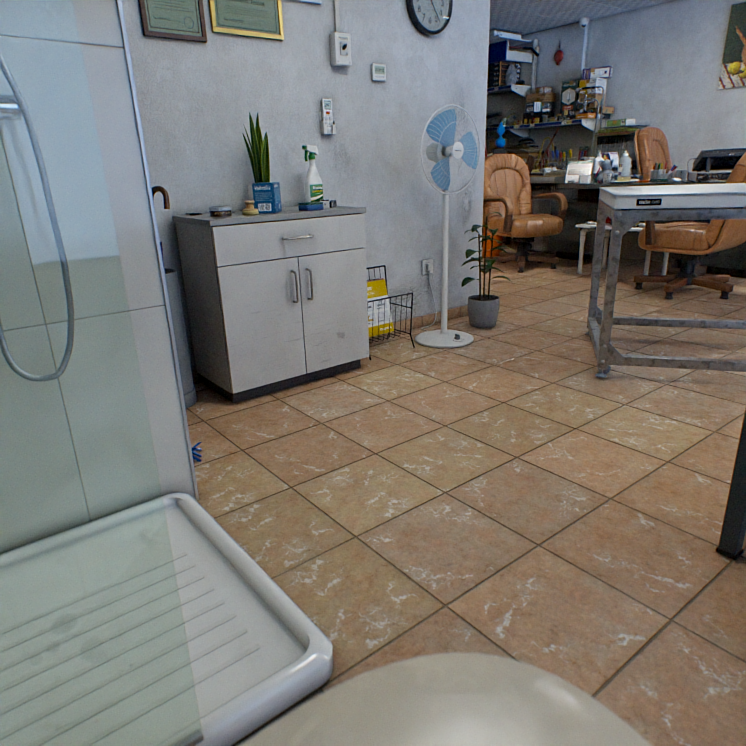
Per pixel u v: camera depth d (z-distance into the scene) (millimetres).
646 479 1780
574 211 5562
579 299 4093
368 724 525
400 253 3295
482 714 532
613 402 2347
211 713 990
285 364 2517
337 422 2245
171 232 2476
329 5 2670
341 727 524
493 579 1374
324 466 1917
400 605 1302
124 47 1338
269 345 2444
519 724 522
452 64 3195
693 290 4244
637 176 5166
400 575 1397
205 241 2246
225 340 2325
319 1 2618
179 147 2412
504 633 1217
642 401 2348
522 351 3014
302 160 2774
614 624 1232
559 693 554
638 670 1122
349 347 2715
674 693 1073
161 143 2365
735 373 2616
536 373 2695
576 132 6744
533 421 2199
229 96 2488
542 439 2055
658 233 4013
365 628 1241
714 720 1021
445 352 3039
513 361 2867
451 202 3444
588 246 5408
